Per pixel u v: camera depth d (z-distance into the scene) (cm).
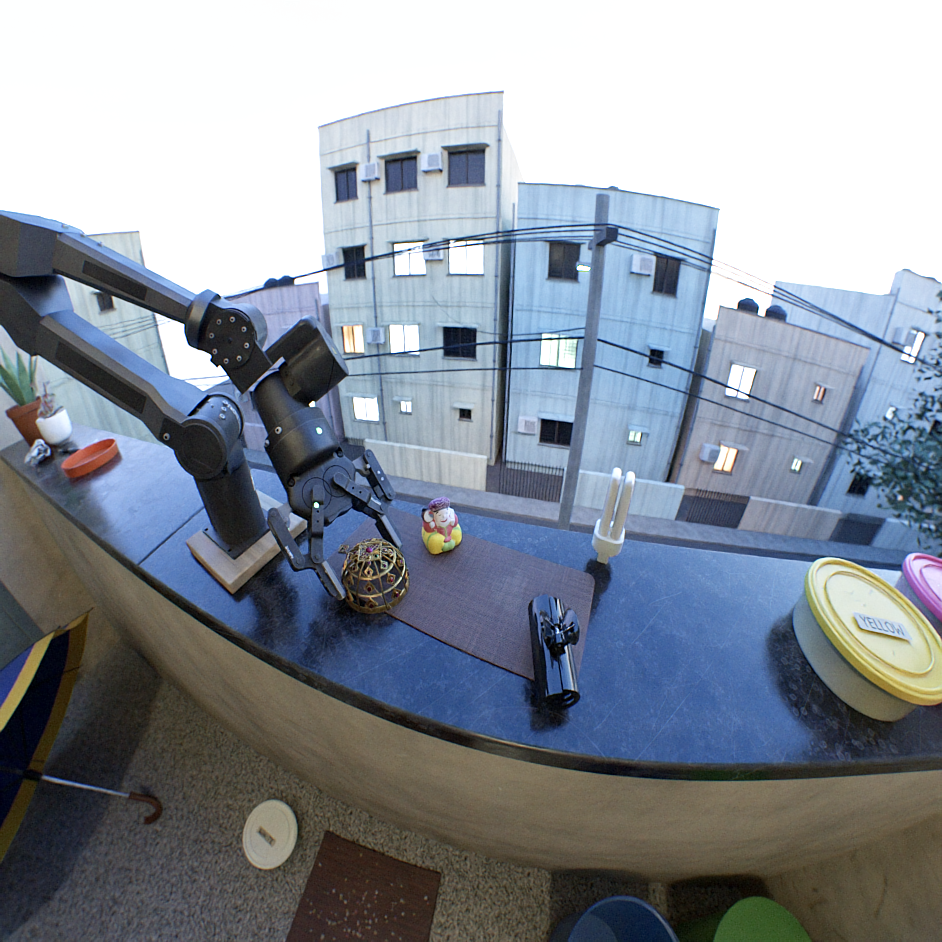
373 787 50.6
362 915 52.9
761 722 19.8
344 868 61.2
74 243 17.3
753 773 17.5
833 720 18.0
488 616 31.0
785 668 23.1
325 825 70.1
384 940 49.1
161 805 62.3
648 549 38.2
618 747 20.6
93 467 50.5
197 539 35.2
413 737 30.3
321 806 74.1
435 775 35.6
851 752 15.6
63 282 20.4
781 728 18.9
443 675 26.1
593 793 28.2
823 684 20.8
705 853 36.7
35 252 15.2
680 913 50.0
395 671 26.2
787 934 29.4
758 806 24.6
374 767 41.9
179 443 27.0
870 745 15.5
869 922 22.7
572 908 55.4
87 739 68.7
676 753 19.4
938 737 13.7
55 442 59.0
